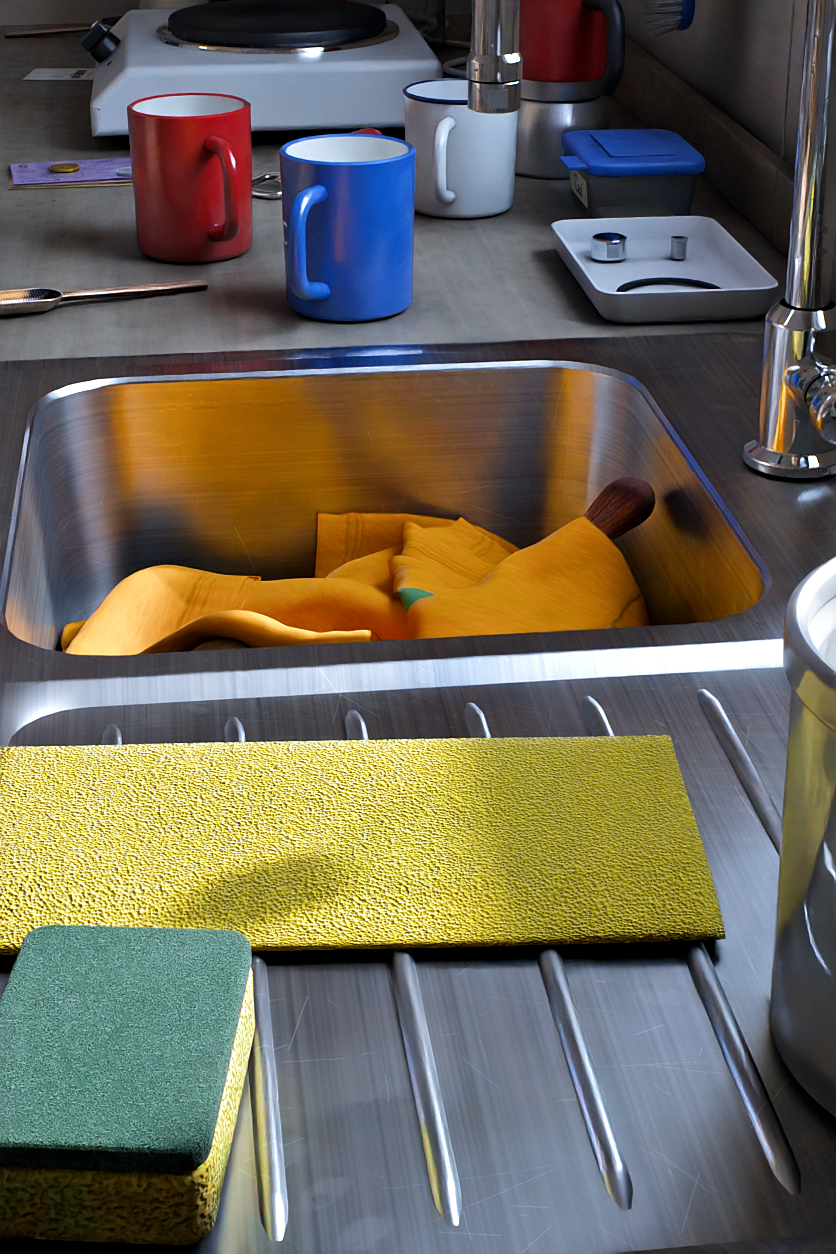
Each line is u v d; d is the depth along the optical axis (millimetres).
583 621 974
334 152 1204
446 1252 499
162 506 1112
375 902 628
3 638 797
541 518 1141
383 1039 576
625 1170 523
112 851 650
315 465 1114
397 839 659
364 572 1075
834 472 953
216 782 687
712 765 718
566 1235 504
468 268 1286
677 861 642
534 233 1364
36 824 662
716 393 1061
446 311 1201
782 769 716
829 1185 520
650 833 657
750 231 1370
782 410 943
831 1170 525
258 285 1251
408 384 1104
